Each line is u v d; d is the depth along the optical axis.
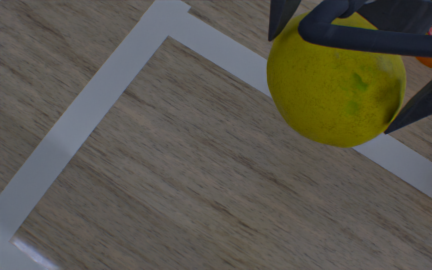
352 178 0.567
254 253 0.534
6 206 0.527
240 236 0.538
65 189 0.538
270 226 0.544
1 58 0.575
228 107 0.580
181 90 0.581
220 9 0.616
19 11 0.594
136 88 0.577
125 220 0.534
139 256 0.524
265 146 0.570
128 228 0.531
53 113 0.561
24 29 0.588
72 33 0.591
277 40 0.349
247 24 0.613
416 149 0.583
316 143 0.575
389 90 0.316
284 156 0.568
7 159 0.542
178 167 0.555
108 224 0.531
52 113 0.561
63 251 0.519
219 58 0.596
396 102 0.325
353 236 0.548
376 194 0.564
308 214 0.551
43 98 0.565
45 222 0.526
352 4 0.162
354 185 0.565
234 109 0.579
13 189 0.533
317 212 0.552
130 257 0.523
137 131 0.563
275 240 0.540
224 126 0.573
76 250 0.520
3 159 0.541
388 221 0.556
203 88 0.584
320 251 0.540
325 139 0.338
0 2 0.596
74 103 0.566
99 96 0.571
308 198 0.556
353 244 0.545
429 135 0.590
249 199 0.551
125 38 0.594
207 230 0.538
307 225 0.547
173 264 0.524
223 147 0.565
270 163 0.564
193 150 0.562
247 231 0.541
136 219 0.535
